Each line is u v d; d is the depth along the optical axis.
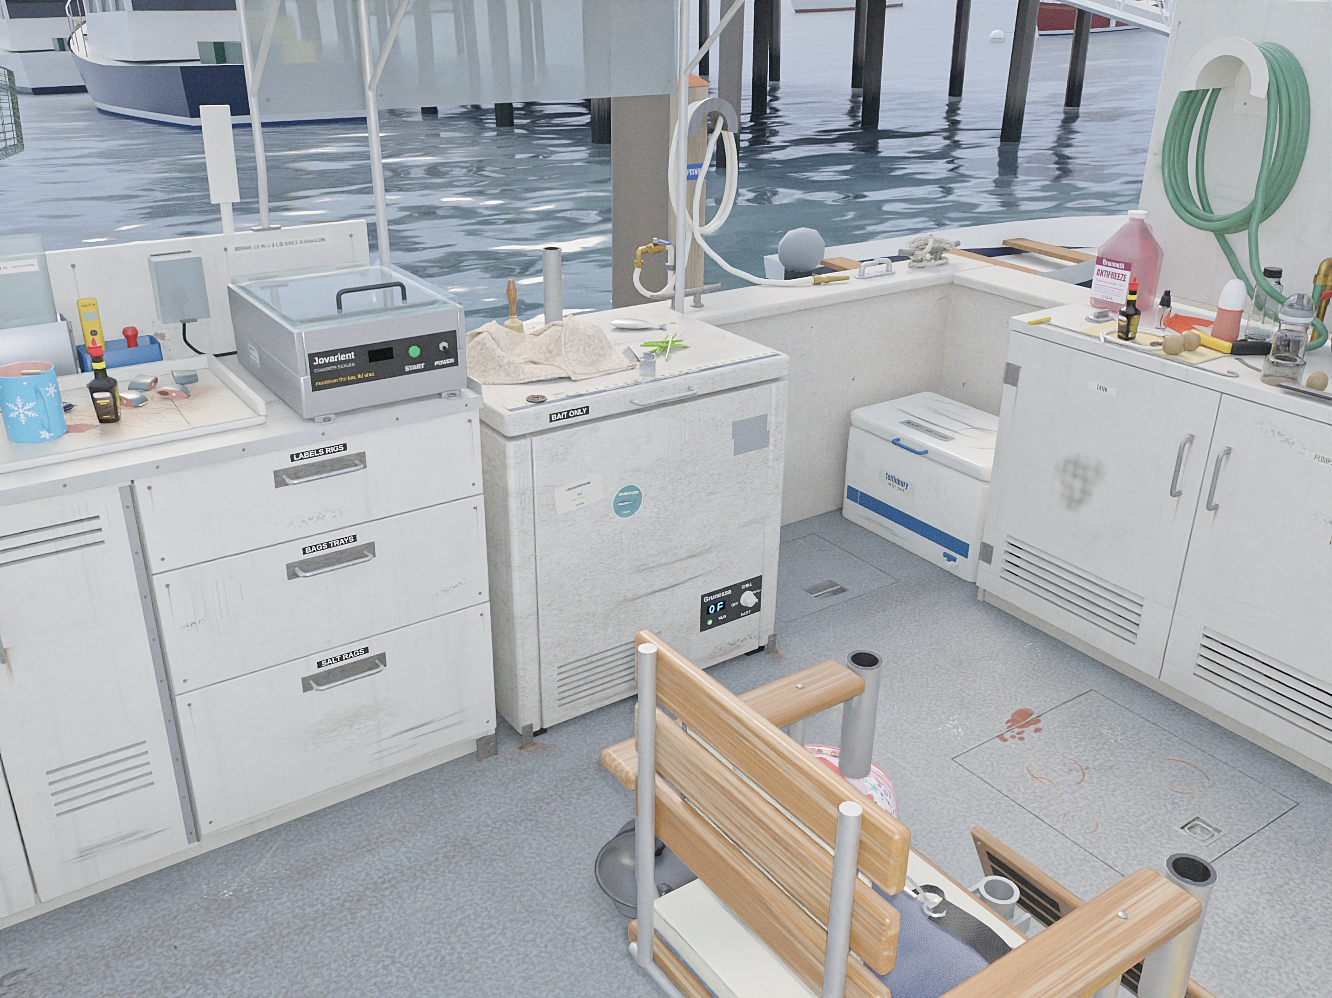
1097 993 1.331
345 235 2.663
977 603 3.452
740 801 1.277
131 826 2.273
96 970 2.158
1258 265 2.832
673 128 3.746
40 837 2.175
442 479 2.403
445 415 2.340
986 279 3.837
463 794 2.625
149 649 2.169
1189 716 2.940
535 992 2.122
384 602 2.425
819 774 1.150
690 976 1.516
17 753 2.096
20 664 2.045
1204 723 2.914
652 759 1.401
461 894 2.343
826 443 3.904
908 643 3.241
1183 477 2.801
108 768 2.204
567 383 2.637
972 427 3.711
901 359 3.973
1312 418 2.516
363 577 2.376
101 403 2.126
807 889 1.207
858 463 3.858
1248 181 2.986
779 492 2.988
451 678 2.593
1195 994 1.714
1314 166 2.847
